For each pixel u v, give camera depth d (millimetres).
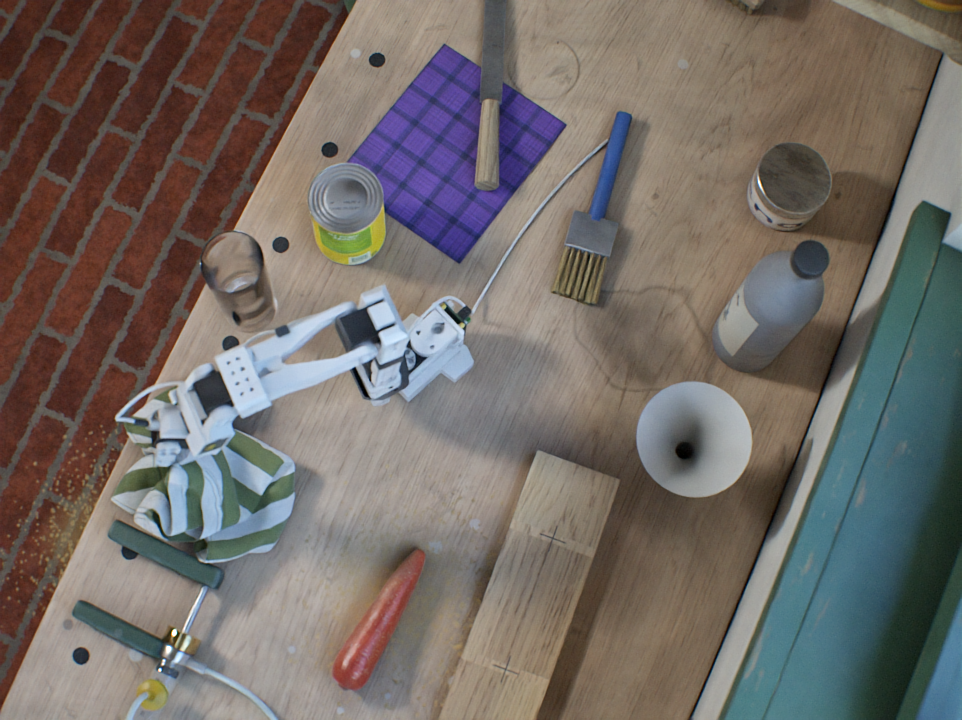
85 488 2341
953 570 1116
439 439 1490
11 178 2462
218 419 1228
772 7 1625
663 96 1591
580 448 1494
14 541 2315
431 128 1568
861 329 1450
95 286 2422
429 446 1488
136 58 2524
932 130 1501
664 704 1436
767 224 1553
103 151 2480
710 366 1521
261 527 1434
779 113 1593
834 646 1138
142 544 1421
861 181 1578
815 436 1455
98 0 2550
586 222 1535
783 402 1515
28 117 2490
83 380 2383
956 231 1195
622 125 1557
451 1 1608
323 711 1421
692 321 1531
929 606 1149
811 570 1152
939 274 1216
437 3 1606
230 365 1232
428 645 1441
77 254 2434
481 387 1505
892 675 1134
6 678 2261
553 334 1521
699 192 1566
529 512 1458
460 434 1492
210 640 1432
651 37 1608
